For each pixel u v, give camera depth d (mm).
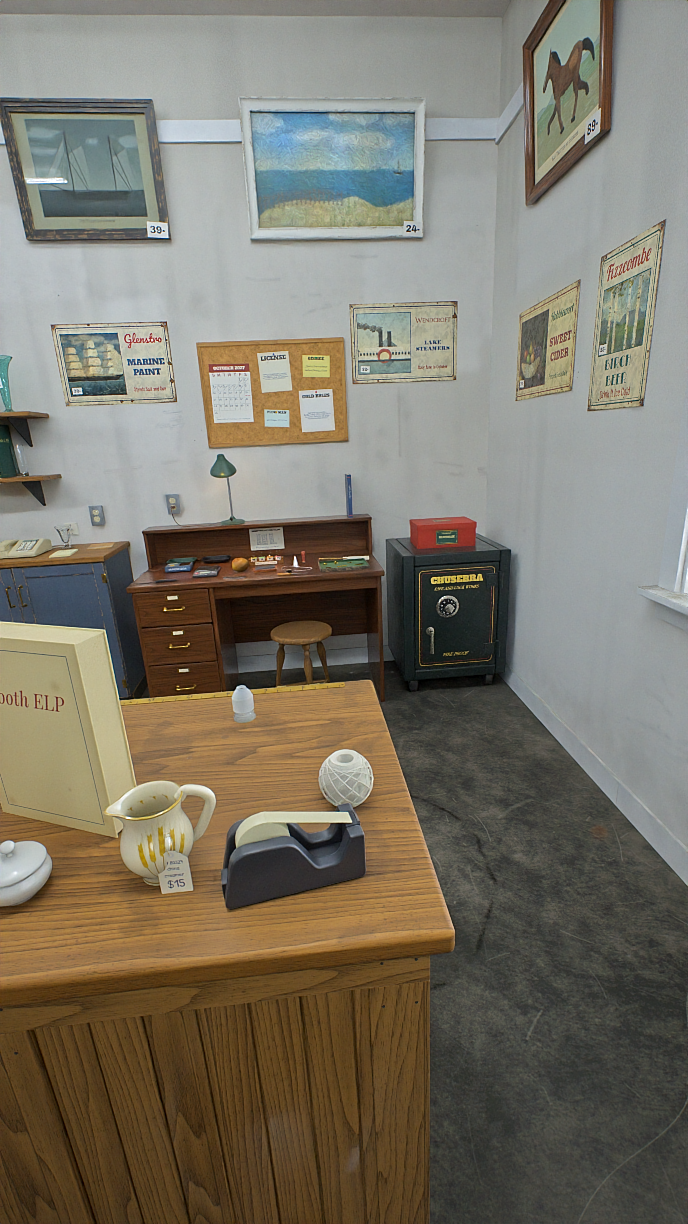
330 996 609
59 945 554
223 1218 716
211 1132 662
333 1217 738
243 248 2814
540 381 2498
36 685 661
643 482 1816
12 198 2661
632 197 1763
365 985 599
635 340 1797
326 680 3015
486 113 2730
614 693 2086
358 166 2717
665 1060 1256
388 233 2826
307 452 3159
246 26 2540
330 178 2725
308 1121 672
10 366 2884
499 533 3163
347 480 3054
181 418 3040
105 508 3153
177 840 608
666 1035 1307
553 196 2263
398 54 2624
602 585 2113
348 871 610
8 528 3138
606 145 1879
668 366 1655
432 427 3179
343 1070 649
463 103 2708
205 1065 629
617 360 1903
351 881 616
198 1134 661
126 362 2926
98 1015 577
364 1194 736
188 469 3128
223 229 2780
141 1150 660
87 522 3168
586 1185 1055
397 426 3160
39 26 2473
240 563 2870
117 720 696
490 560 2851
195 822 727
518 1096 1202
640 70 1681
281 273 2865
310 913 577
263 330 2941
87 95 2565
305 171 2705
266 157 2668
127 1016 581
